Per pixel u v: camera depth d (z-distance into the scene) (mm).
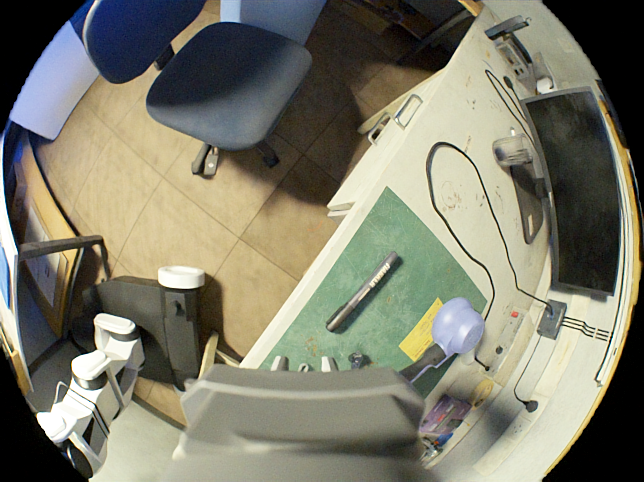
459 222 400
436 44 1224
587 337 239
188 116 562
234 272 1062
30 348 295
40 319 538
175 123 556
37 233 541
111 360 442
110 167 858
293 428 68
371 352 365
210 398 82
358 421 72
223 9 588
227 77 581
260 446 50
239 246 1062
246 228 1067
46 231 579
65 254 650
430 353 333
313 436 63
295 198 1111
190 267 983
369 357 365
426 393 413
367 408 80
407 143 363
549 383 294
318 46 1084
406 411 91
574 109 170
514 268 472
